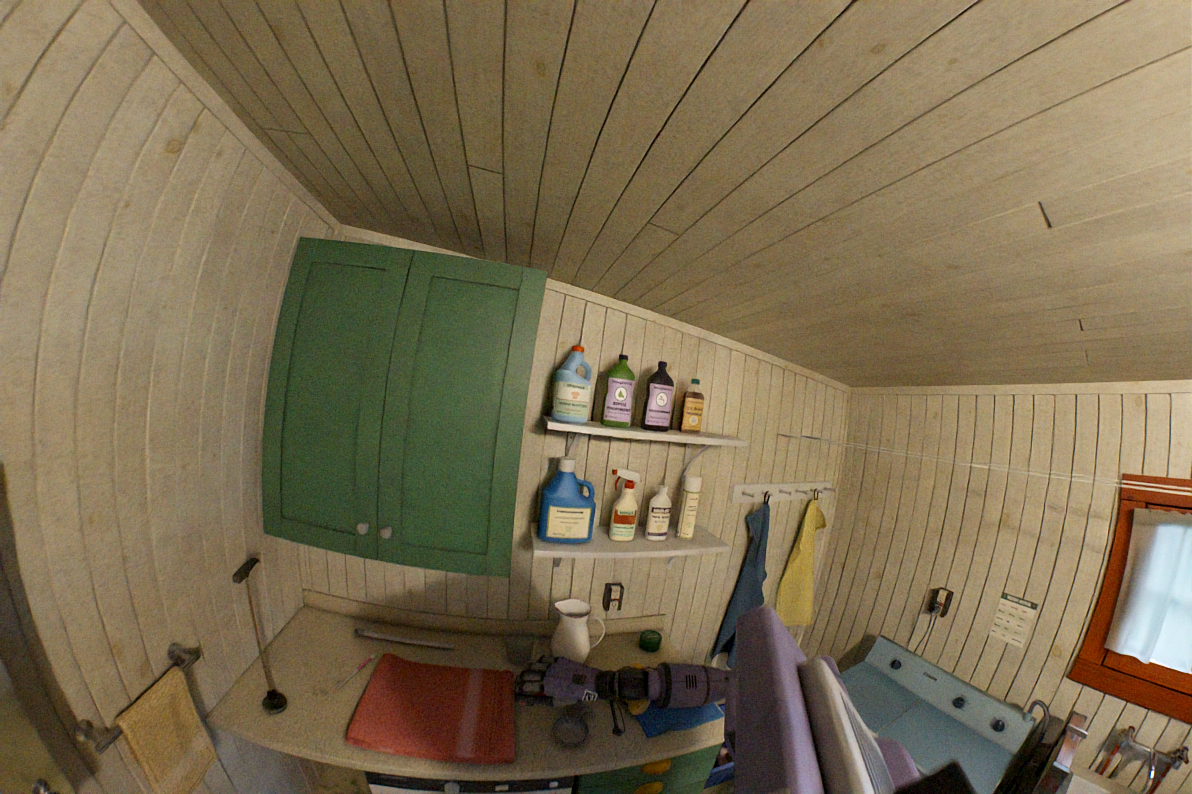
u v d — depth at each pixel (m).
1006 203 0.294
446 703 0.679
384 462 0.791
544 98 0.411
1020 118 0.183
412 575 1.039
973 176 0.291
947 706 0.634
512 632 1.117
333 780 0.627
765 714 0.149
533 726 0.695
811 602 1.412
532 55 0.333
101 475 0.214
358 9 0.238
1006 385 0.883
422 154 0.576
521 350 0.918
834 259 0.634
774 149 0.412
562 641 0.992
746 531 1.463
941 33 0.160
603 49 0.314
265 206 0.601
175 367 0.404
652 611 1.311
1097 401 0.537
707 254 0.791
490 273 0.899
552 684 0.741
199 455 0.481
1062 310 0.402
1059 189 0.218
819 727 0.144
